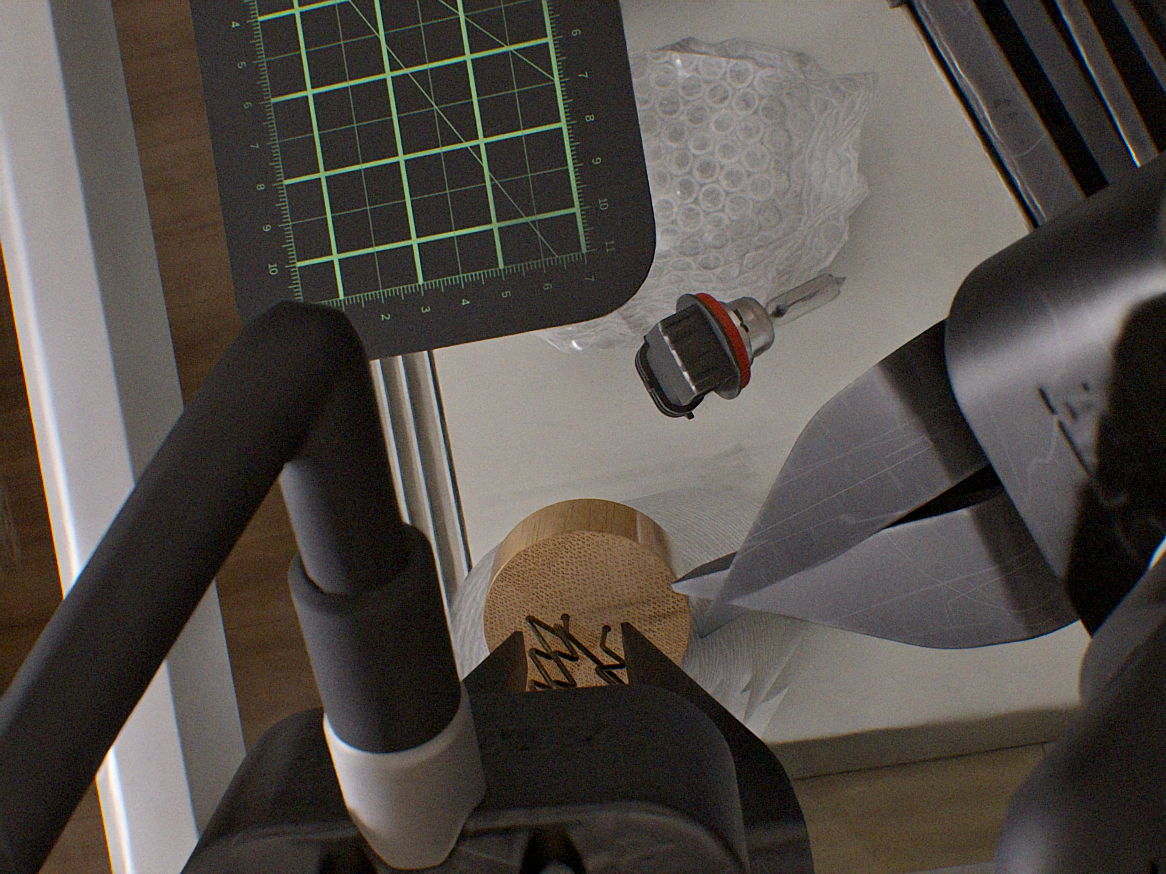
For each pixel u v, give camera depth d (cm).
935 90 75.8
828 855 61.7
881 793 70.8
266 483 9.6
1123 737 6.9
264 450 9.4
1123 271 10.5
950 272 75.7
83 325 50.0
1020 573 20.8
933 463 21.0
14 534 152.7
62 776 9.1
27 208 50.4
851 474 22.3
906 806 67.4
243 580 147.8
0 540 153.0
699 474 78.3
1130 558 11.4
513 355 80.2
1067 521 11.8
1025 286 11.4
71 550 50.3
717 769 13.6
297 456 9.9
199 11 49.0
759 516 24.3
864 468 22.1
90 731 9.1
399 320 47.8
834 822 67.0
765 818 22.8
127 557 9.2
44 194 50.2
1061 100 22.1
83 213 50.0
